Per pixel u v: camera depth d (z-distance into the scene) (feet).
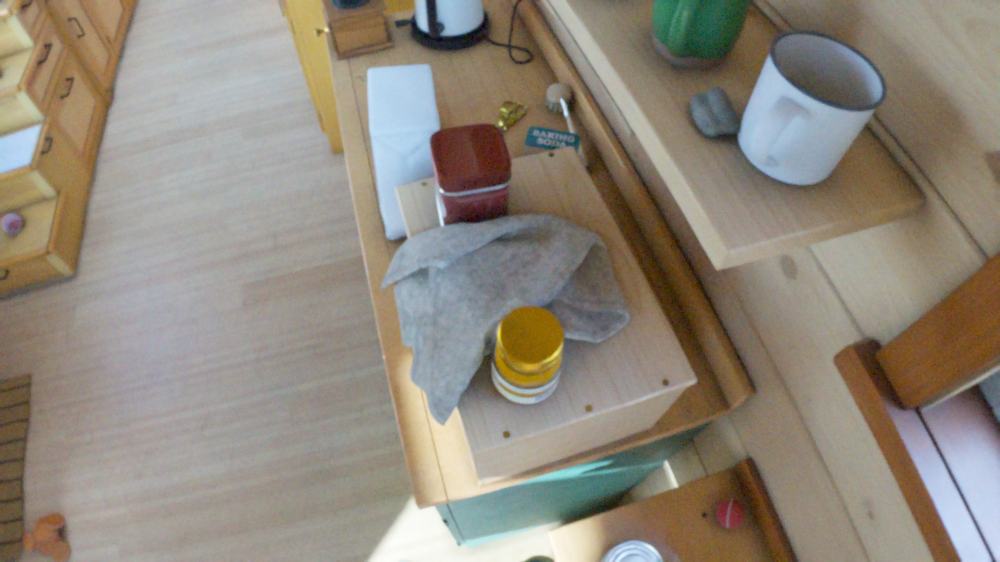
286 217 6.789
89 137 7.324
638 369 1.909
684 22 1.286
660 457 3.295
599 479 3.302
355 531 4.869
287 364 5.747
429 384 1.848
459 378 1.764
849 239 1.608
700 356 2.607
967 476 1.325
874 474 1.674
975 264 1.171
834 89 1.262
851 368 1.550
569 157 2.441
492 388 1.875
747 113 1.288
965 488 1.307
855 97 1.209
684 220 2.635
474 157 1.998
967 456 1.356
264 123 7.715
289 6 5.414
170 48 8.845
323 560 4.724
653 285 2.822
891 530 1.615
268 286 6.257
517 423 1.810
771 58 1.128
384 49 3.871
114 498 4.932
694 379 1.889
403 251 2.138
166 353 5.793
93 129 7.482
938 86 1.155
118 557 4.631
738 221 1.223
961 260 1.212
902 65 1.244
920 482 1.334
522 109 3.516
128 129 7.746
